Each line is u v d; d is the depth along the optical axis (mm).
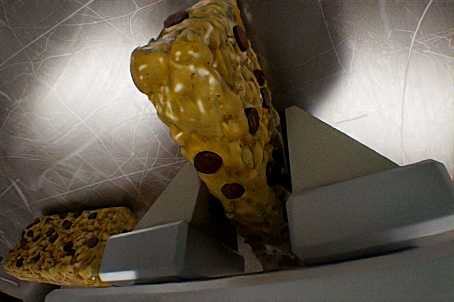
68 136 112
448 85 75
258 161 55
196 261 56
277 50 77
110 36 80
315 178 51
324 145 56
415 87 78
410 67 74
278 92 86
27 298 1464
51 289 1700
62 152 119
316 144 58
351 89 82
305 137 61
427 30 66
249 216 64
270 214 63
